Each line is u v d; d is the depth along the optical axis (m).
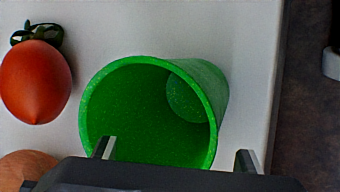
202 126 0.378
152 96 0.373
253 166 0.240
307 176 1.178
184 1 0.376
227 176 0.198
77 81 0.422
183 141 0.361
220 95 0.327
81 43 0.413
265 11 0.358
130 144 0.337
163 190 0.184
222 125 0.388
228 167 0.394
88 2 0.402
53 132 0.441
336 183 1.158
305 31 1.107
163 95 0.387
